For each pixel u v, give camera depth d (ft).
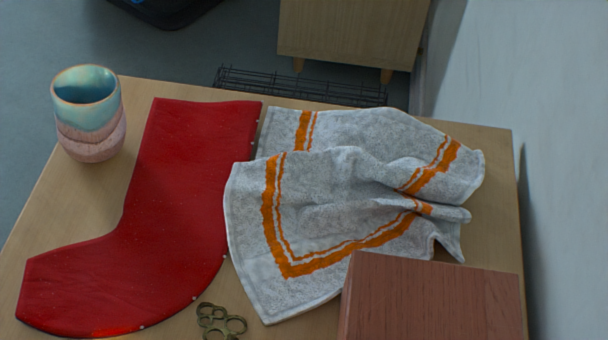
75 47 7.048
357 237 2.445
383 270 2.048
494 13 3.815
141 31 7.230
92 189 2.614
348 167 2.541
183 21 7.180
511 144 2.789
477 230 2.505
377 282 2.021
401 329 1.922
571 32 2.466
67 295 2.290
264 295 2.302
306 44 6.327
